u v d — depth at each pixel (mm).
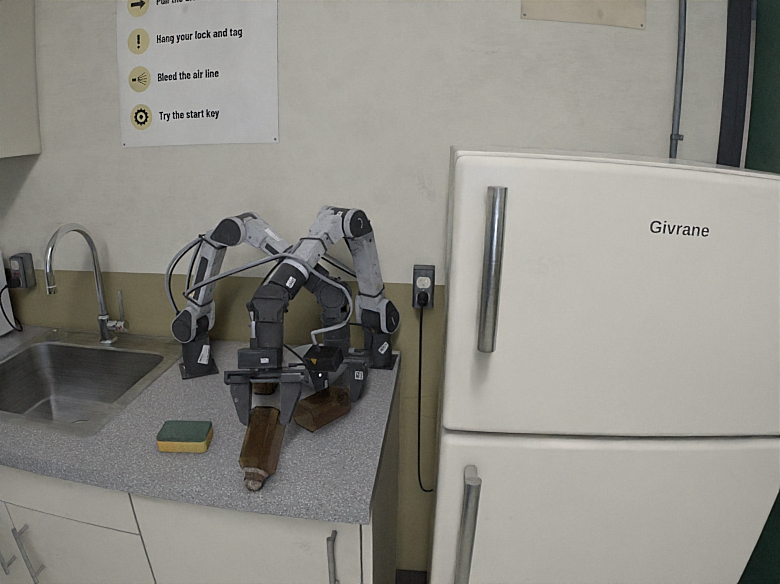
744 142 4024
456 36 1113
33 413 1284
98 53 1193
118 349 1324
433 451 1457
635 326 609
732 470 660
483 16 1093
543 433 670
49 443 886
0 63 1082
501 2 1079
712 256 572
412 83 1157
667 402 636
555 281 602
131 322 1427
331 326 1033
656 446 660
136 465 850
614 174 556
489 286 550
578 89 1122
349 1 1110
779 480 658
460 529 666
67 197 1327
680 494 679
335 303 1023
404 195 1241
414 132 1192
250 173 1259
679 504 685
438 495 720
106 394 1362
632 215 568
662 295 593
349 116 1194
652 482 676
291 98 1193
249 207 1287
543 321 619
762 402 623
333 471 867
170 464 861
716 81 1074
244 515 866
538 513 709
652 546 713
